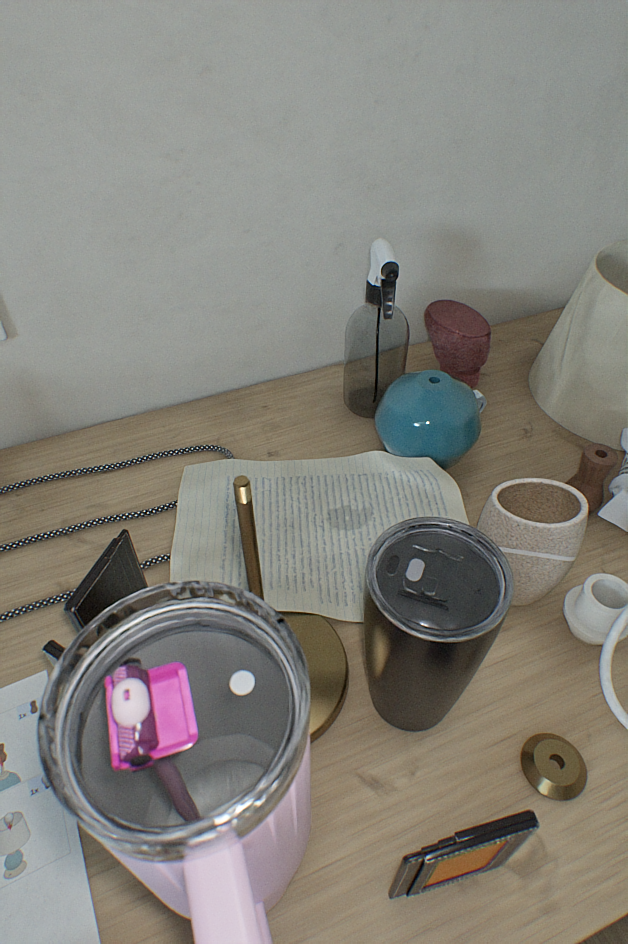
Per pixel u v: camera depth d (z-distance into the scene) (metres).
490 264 0.809
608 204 0.819
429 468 0.613
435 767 0.440
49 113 0.509
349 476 0.650
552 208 0.786
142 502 0.627
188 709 0.223
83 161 0.542
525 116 0.683
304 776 0.242
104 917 0.379
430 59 0.601
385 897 0.385
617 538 0.588
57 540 0.593
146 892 0.388
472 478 0.647
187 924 0.376
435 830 0.411
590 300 0.645
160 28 0.500
